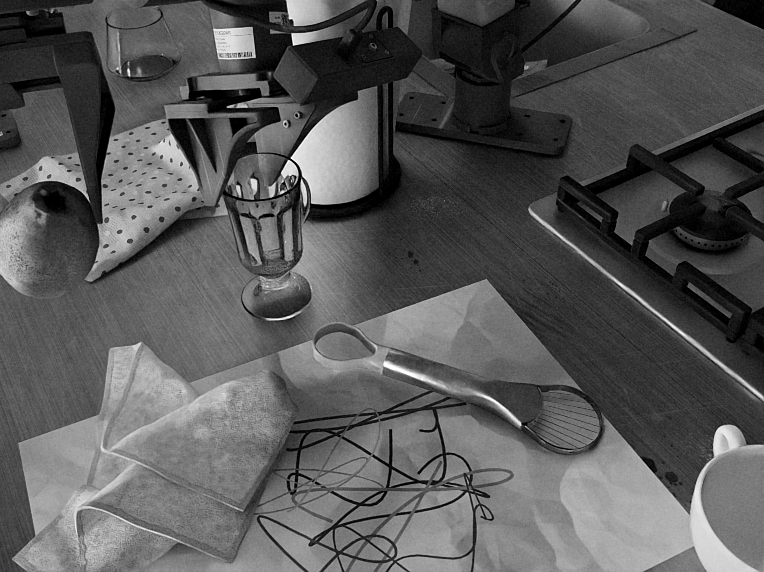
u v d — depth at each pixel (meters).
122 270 0.791
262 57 0.603
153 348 0.716
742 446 0.547
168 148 0.906
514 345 0.709
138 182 0.872
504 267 0.784
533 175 0.892
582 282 0.767
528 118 0.952
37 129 0.978
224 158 0.632
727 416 0.651
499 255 0.797
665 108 0.986
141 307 0.753
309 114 0.664
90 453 0.635
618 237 0.780
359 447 0.634
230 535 0.577
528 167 0.903
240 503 0.588
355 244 0.813
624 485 0.605
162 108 1.008
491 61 0.853
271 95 0.629
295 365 0.697
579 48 1.278
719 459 0.542
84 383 0.688
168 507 0.581
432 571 0.559
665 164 0.819
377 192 0.866
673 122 0.963
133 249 0.797
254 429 0.629
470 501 0.598
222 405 0.638
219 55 0.616
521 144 0.920
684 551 0.568
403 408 0.661
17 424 0.658
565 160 0.911
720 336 0.705
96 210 0.504
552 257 0.793
